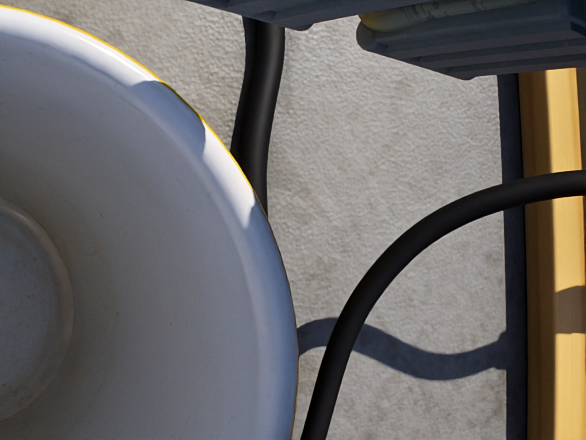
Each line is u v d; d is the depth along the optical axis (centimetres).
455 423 24.0
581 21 8.0
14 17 9.7
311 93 22.6
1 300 19.1
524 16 8.1
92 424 16.9
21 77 11.4
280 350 10.8
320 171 22.7
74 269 19.2
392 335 23.3
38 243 19.4
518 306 24.8
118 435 15.7
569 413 23.6
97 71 10.2
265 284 10.8
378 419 23.1
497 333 24.5
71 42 9.9
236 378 11.8
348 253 22.9
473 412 24.2
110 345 17.8
